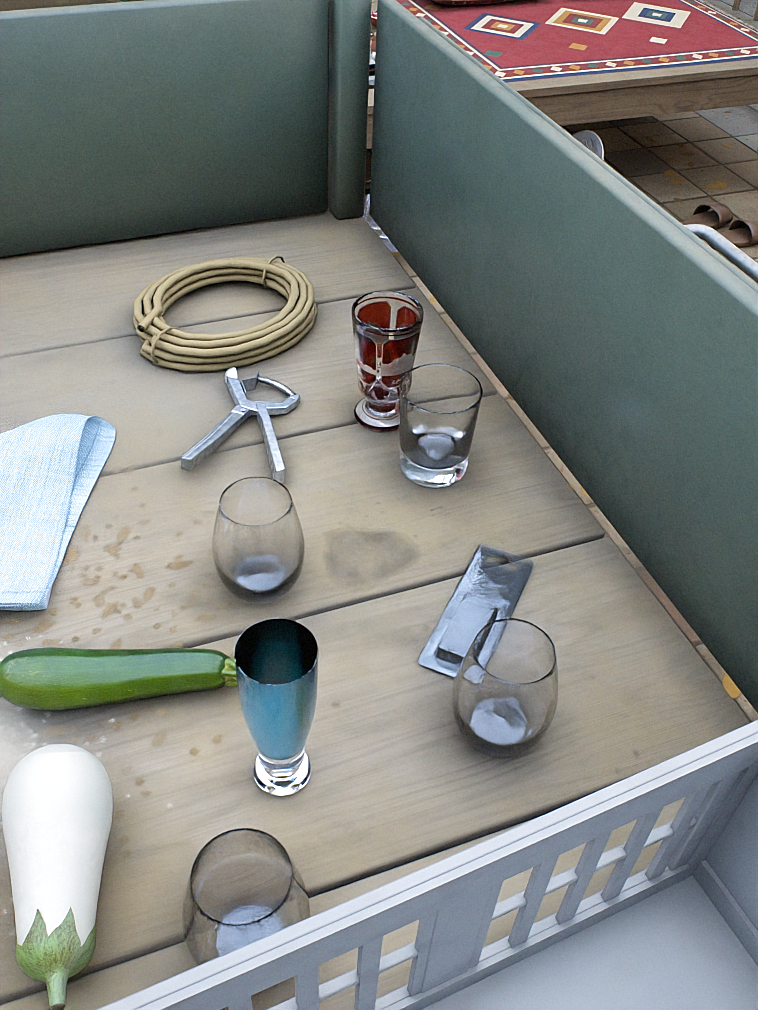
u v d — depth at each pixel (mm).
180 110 1249
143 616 863
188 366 1122
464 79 1043
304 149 1349
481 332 1147
